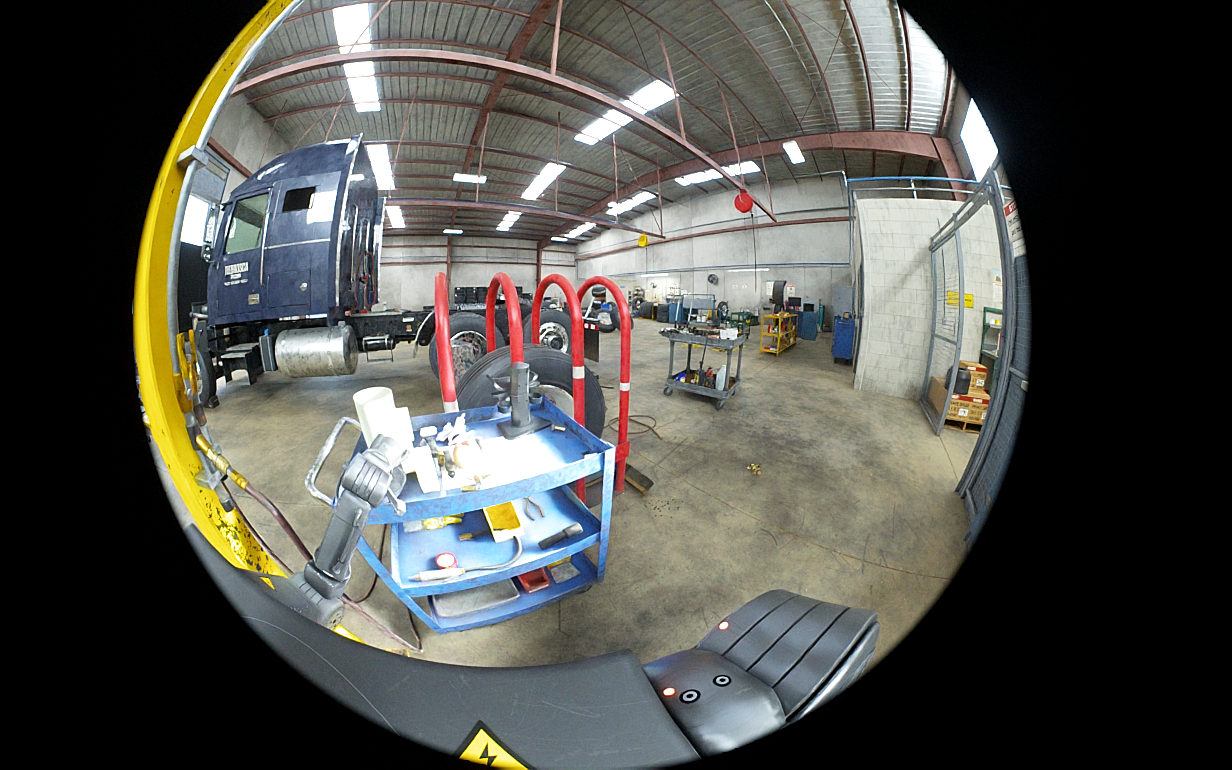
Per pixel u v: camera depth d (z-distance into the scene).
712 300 10.343
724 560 0.793
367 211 3.172
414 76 3.941
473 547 0.588
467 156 9.545
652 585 0.740
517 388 0.818
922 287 1.314
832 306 8.349
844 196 6.823
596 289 23.430
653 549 0.970
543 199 15.822
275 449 0.979
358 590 0.401
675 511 1.239
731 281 13.329
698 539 0.982
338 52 1.688
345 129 5.089
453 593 0.552
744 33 2.405
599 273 24.505
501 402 0.822
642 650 0.397
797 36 1.672
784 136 6.016
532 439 0.778
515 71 1.861
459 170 10.886
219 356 1.124
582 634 0.500
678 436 2.163
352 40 1.599
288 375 1.732
